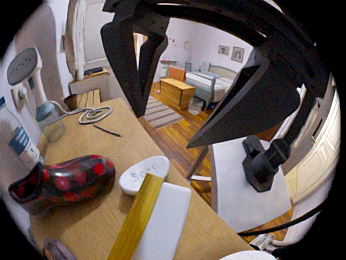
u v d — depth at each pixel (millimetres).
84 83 745
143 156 211
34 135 170
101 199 127
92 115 316
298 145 418
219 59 2800
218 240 79
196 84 1981
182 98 1868
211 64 3164
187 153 1208
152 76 77
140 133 264
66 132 237
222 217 190
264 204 181
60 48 353
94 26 679
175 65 3614
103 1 417
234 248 56
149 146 233
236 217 180
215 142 55
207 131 53
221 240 78
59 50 346
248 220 158
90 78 757
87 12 438
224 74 2860
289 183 633
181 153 1203
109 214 111
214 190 287
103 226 91
